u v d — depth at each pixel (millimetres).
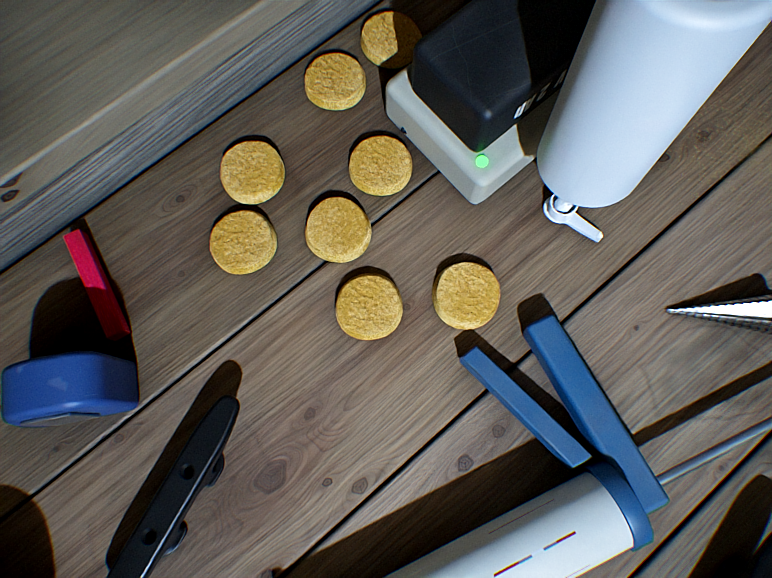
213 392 405
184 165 449
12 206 240
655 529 384
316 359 411
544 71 360
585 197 345
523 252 432
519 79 357
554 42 363
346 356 412
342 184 445
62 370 339
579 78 276
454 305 411
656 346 415
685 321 420
